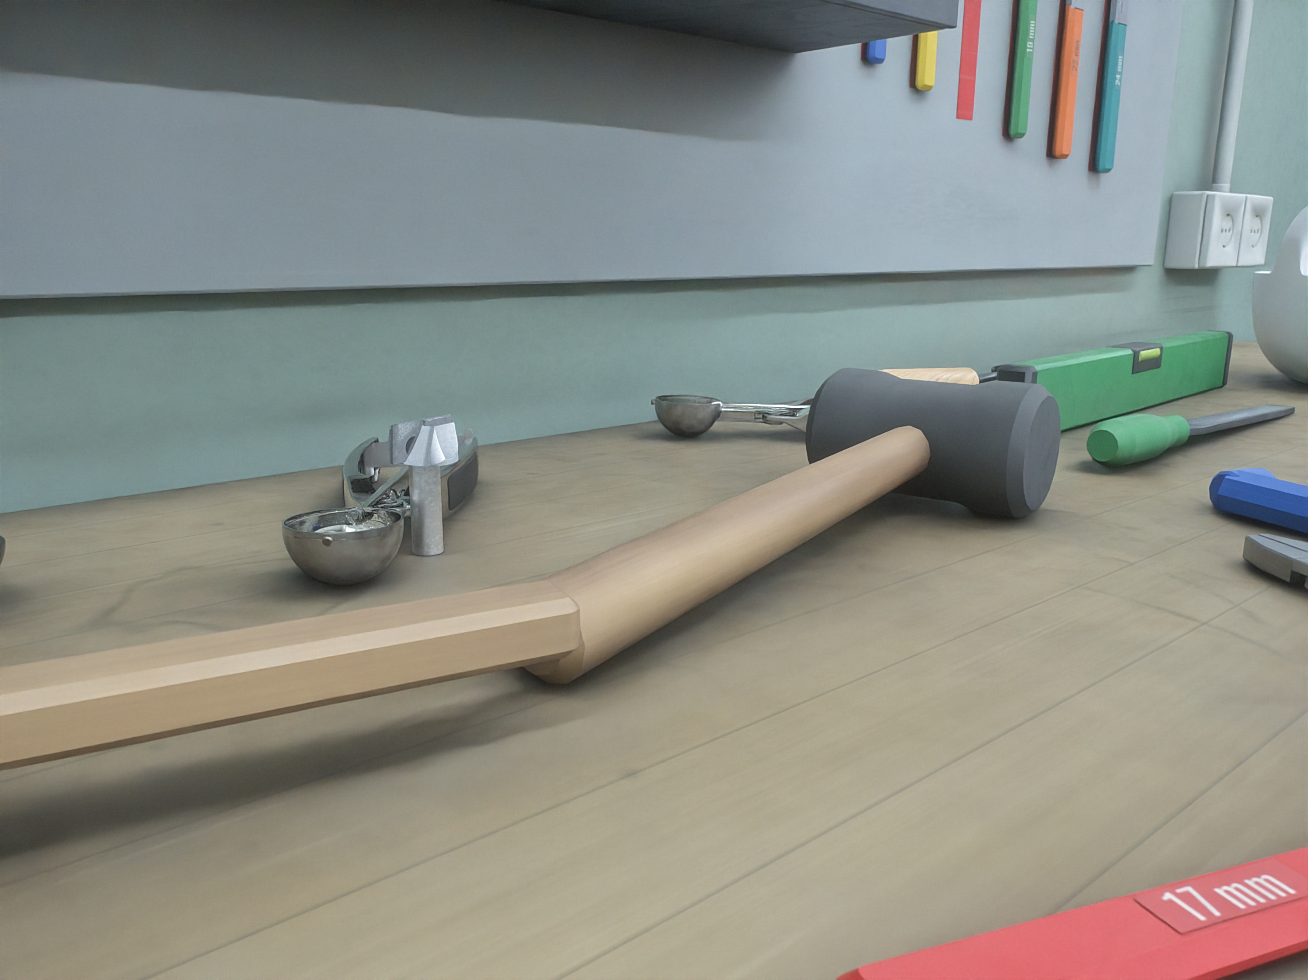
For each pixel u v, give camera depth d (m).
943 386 0.510
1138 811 0.246
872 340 0.921
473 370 0.661
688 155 0.718
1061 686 0.314
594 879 0.219
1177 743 0.279
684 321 0.771
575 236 0.668
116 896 0.212
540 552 0.444
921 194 0.895
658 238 0.714
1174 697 0.307
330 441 0.607
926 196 0.900
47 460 0.513
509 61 0.615
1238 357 1.203
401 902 0.211
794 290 0.843
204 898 0.212
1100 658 0.336
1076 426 0.740
